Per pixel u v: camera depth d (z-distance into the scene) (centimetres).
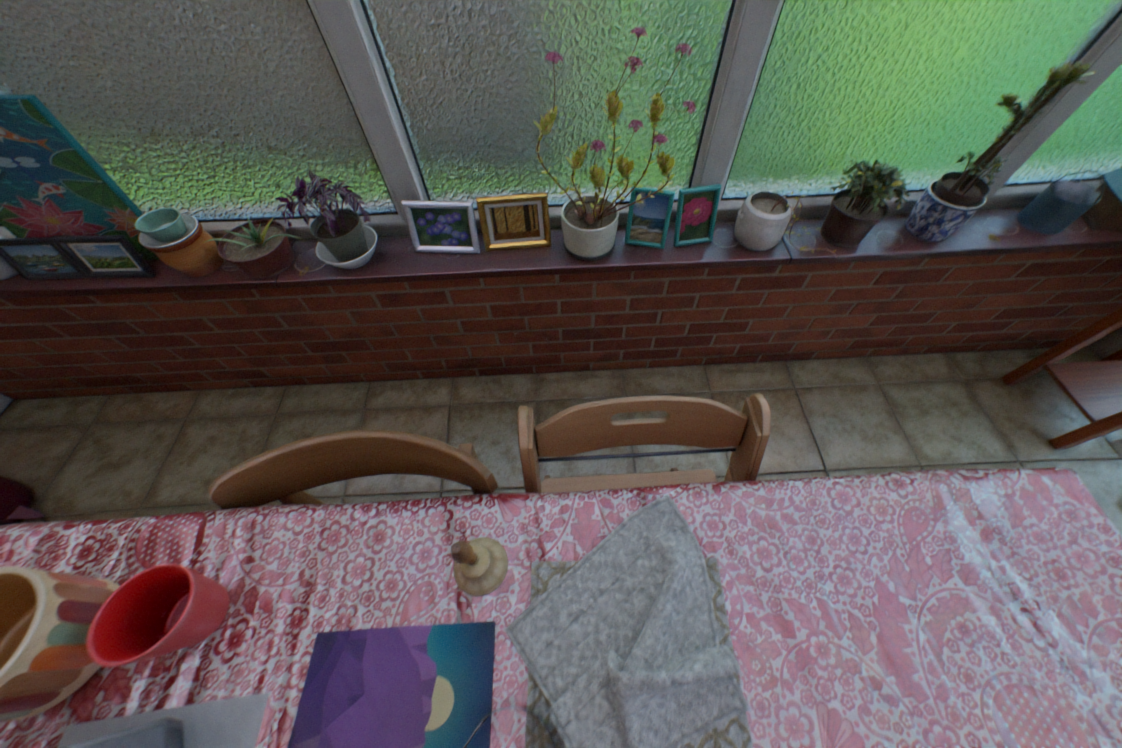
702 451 86.4
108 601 56.0
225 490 71.9
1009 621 61.5
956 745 54.5
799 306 146.6
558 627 60.8
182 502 147.0
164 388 169.2
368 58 91.7
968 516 69.1
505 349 159.0
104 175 107.7
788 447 154.8
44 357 149.4
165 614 62.1
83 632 56.4
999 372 171.1
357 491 148.1
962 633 60.7
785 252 123.7
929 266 133.7
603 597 62.8
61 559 67.9
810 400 165.3
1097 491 145.3
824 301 145.3
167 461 155.2
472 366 167.2
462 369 169.1
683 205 117.6
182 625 55.1
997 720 55.8
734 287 137.4
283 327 142.5
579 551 67.1
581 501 71.1
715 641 59.6
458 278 122.8
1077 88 105.6
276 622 62.4
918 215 122.5
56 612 54.0
